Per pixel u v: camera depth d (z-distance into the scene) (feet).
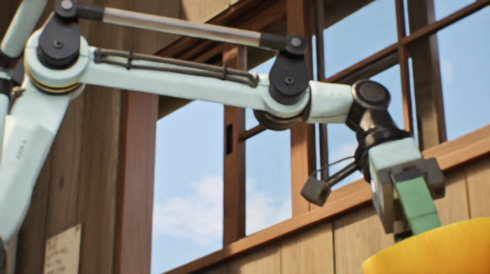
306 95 3.987
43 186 9.583
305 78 3.944
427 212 3.550
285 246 6.952
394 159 3.742
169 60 3.922
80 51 3.876
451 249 3.297
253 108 3.972
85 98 9.519
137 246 8.540
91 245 8.706
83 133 9.306
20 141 3.685
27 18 3.008
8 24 11.139
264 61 12.767
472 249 3.303
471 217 5.896
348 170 3.948
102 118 9.186
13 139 3.684
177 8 8.804
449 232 3.306
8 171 3.626
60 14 3.832
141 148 8.919
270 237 6.994
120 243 8.452
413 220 3.550
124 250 8.439
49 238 9.234
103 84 3.900
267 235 7.022
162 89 3.922
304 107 3.999
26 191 3.646
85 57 3.872
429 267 3.315
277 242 7.032
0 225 3.549
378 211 3.936
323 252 6.676
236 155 7.948
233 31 3.920
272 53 12.591
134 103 9.036
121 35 9.375
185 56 8.841
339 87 4.042
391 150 3.767
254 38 3.926
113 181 8.755
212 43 8.734
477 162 5.980
